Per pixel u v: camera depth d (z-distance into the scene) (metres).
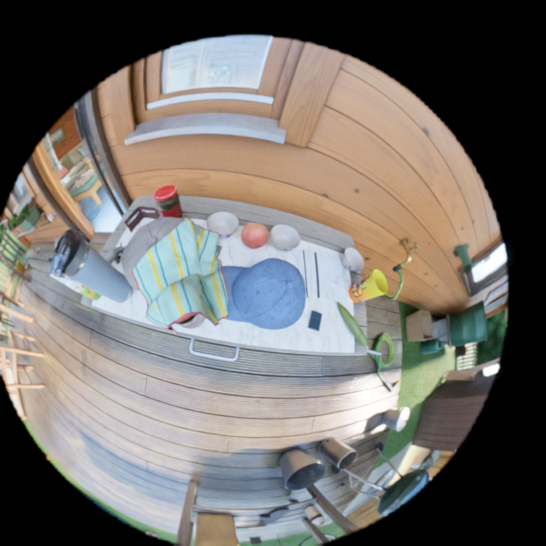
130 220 0.396
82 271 0.178
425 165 0.152
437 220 0.309
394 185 0.322
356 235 0.654
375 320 1.118
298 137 0.295
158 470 0.481
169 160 0.407
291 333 0.400
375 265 0.833
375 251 0.717
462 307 0.829
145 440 0.573
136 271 0.279
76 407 0.473
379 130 0.163
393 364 1.004
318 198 0.524
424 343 1.096
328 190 0.474
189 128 0.263
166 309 0.237
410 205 0.354
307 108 0.191
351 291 0.457
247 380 0.839
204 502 0.397
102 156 0.261
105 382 0.652
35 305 0.568
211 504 0.395
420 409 0.824
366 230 0.600
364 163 0.309
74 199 0.822
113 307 0.343
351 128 0.210
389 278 0.920
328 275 0.477
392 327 1.130
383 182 0.339
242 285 0.325
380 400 0.874
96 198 0.991
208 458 0.612
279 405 0.808
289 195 0.544
